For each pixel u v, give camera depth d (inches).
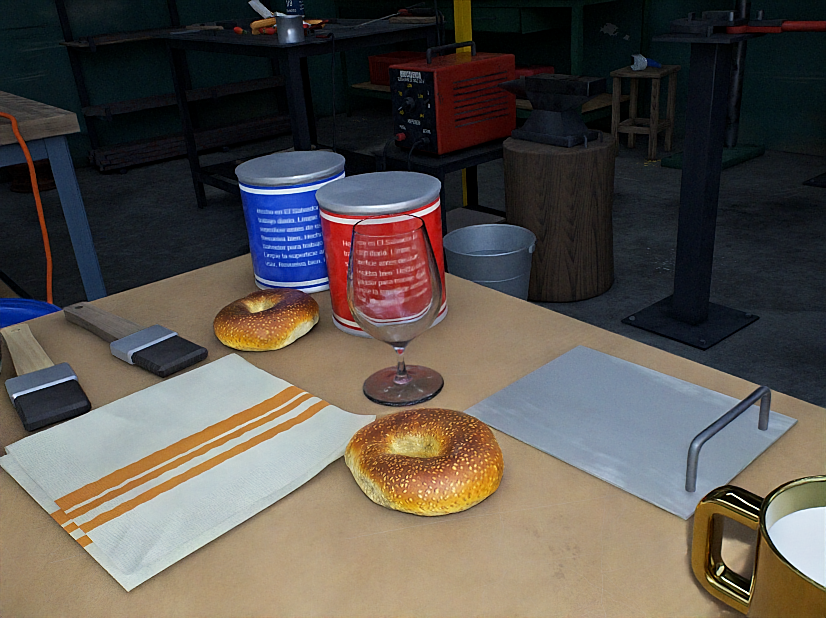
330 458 21.08
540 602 16.35
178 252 139.40
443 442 20.05
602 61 198.56
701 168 90.82
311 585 17.26
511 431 21.94
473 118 115.33
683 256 96.39
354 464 20.23
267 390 24.83
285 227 31.12
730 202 142.25
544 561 17.41
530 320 28.50
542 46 211.61
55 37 194.53
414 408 23.59
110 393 25.82
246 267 35.62
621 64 194.62
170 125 218.01
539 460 20.78
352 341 28.00
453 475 18.72
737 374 87.83
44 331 30.75
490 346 26.88
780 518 13.77
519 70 195.54
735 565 16.93
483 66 113.79
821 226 127.80
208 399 24.64
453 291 31.42
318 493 20.18
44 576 18.20
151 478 21.04
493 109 117.34
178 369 26.66
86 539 19.06
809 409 22.08
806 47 160.67
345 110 252.12
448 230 122.79
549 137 103.94
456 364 25.89
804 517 14.03
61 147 68.26
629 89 195.07
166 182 185.82
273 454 21.63
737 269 114.49
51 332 30.61
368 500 19.78
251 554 18.30
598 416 22.31
